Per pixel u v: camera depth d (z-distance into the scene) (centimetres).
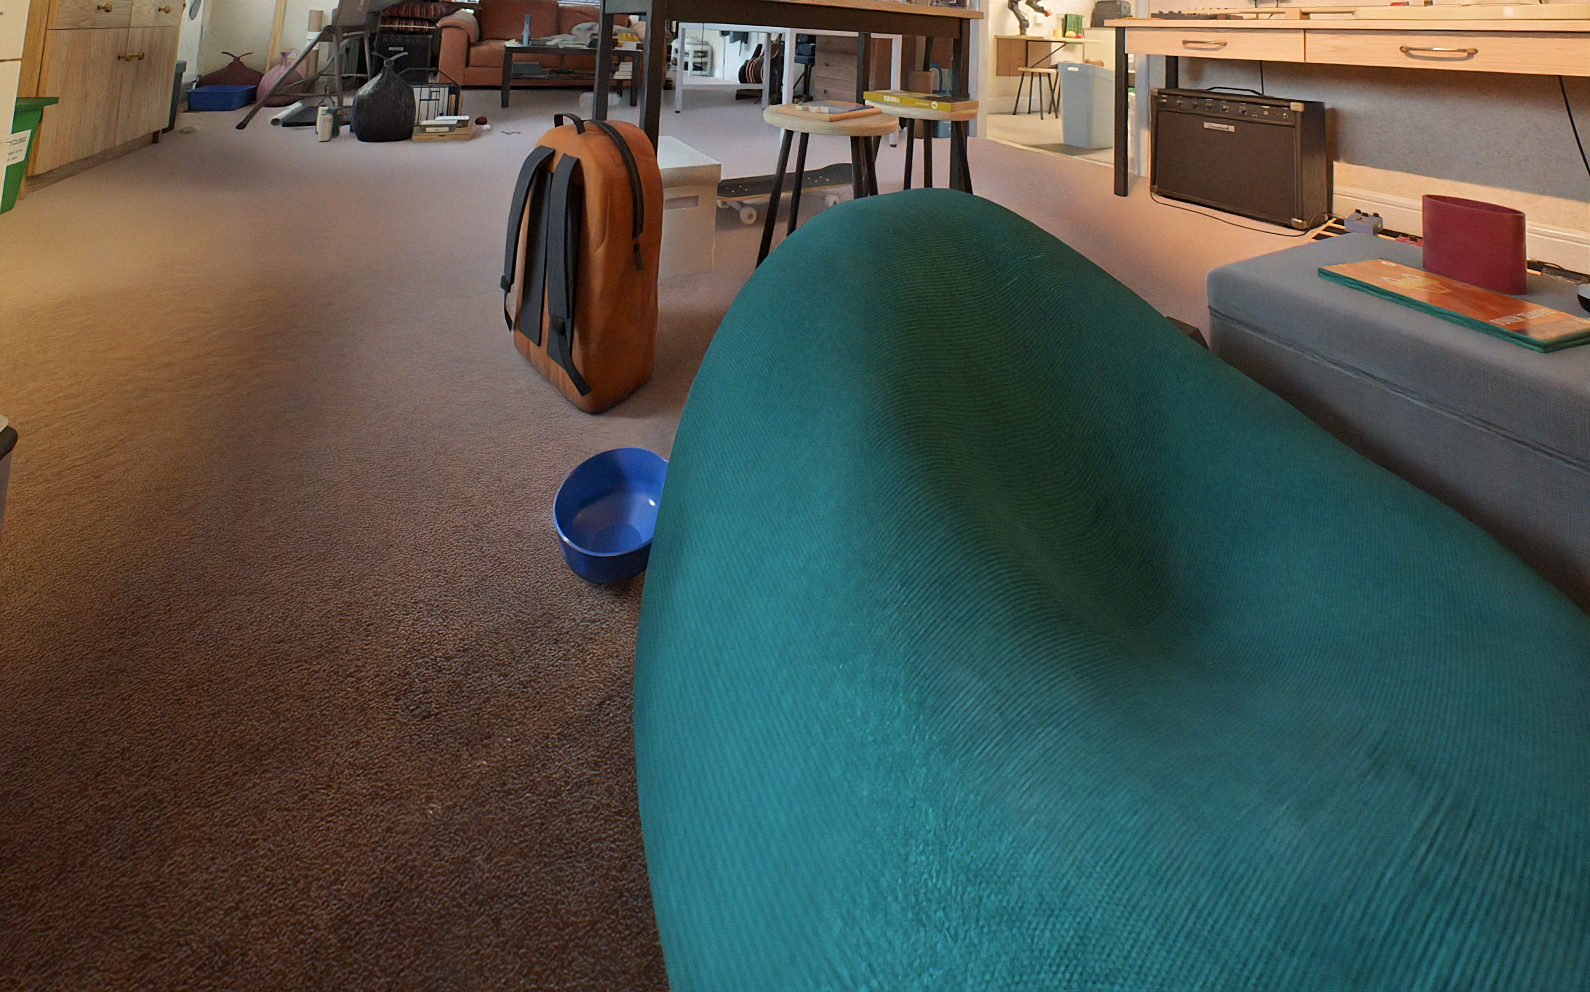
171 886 37.9
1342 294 63.1
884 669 27.3
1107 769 24.5
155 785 42.8
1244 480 44.9
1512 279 65.5
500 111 371.9
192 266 128.3
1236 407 49.8
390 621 55.2
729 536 34.3
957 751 24.9
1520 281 65.4
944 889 22.2
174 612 55.0
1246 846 22.1
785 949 23.7
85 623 53.7
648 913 37.9
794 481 34.2
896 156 293.4
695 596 34.3
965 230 58.2
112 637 52.6
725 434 39.1
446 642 53.6
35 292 113.3
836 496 33.1
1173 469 47.0
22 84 165.0
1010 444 43.4
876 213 54.7
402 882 38.6
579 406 85.8
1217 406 50.1
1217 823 22.8
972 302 51.3
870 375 39.1
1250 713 29.0
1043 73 552.4
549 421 84.2
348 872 38.9
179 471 71.7
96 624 53.6
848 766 25.4
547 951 36.1
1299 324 62.1
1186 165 229.9
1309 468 43.8
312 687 49.5
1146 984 19.8
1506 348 52.6
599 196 87.5
